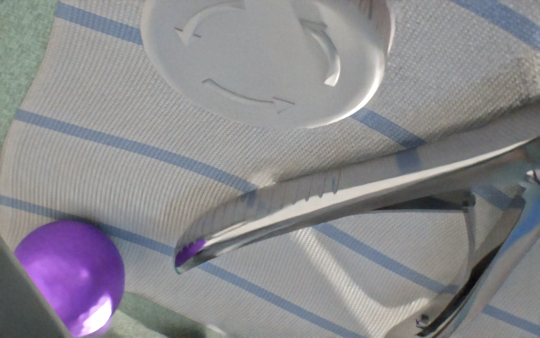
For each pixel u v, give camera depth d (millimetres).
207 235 383
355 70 180
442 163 324
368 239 396
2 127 380
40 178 401
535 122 304
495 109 325
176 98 348
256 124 196
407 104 330
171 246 425
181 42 182
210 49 182
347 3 169
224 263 429
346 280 423
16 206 421
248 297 448
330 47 176
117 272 407
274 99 189
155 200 400
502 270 361
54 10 325
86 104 359
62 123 370
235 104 193
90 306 398
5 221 431
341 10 169
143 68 338
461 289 383
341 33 174
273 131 353
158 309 473
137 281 453
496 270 362
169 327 486
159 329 489
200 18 176
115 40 330
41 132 377
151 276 448
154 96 349
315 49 178
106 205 409
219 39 180
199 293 453
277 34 177
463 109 328
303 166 366
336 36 174
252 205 369
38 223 428
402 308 433
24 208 421
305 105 190
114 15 320
